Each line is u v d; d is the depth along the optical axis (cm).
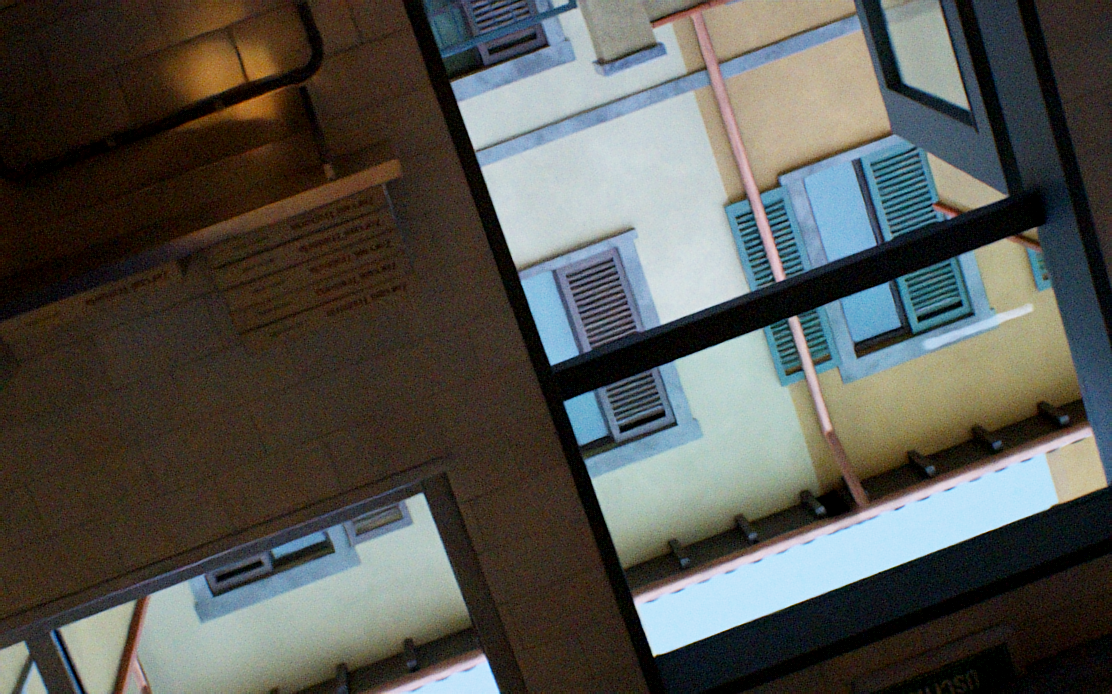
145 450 318.4
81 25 301.8
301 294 284.3
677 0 986.6
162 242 280.5
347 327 318.0
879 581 359.7
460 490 326.8
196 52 305.0
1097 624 347.8
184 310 314.0
